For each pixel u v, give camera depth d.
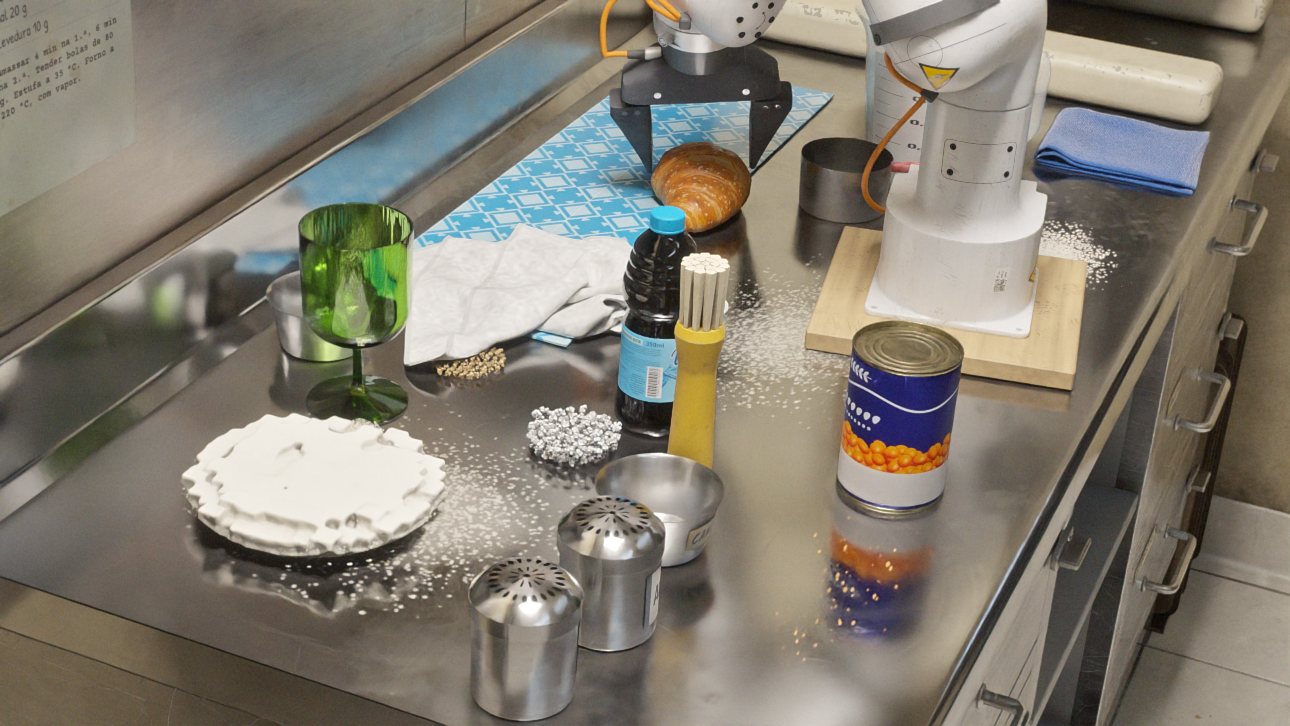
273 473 1.397
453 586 1.343
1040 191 1.957
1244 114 2.162
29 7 1.328
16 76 1.332
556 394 1.569
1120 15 2.419
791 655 1.299
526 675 1.210
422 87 1.823
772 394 1.588
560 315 1.645
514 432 1.517
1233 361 2.756
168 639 1.286
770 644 1.308
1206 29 2.393
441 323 1.652
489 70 1.919
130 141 1.462
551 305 1.643
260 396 1.541
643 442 1.515
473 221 1.821
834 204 1.860
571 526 1.272
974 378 1.628
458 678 1.260
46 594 1.314
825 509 1.450
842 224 1.866
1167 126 2.121
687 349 1.388
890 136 1.643
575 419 1.501
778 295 1.736
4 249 1.371
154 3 1.459
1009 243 1.633
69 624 1.317
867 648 1.310
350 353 1.597
